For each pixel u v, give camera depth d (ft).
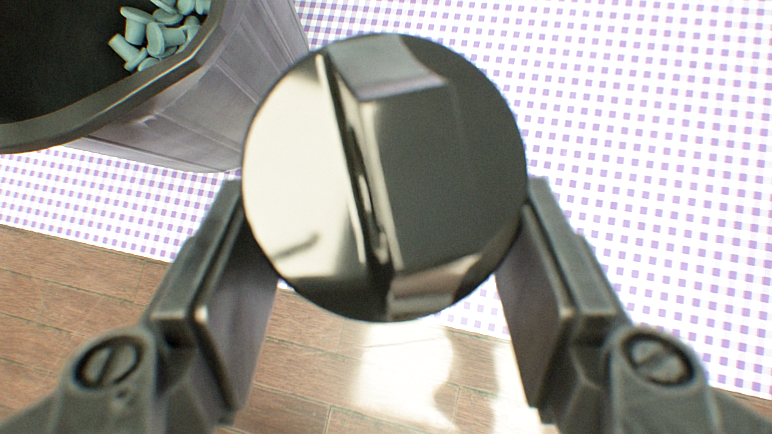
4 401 1.827
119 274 1.830
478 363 1.520
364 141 0.188
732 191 1.465
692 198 1.483
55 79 1.536
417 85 0.191
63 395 0.193
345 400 1.580
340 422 1.570
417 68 0.222
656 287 1.458
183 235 1.804
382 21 1.804
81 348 0.213
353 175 0.271
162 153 1.334
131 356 0.211
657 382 0.201
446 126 0.187
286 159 0.269
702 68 1.548
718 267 1.435
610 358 0.207
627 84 1.585
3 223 1.976
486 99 0.284
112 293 1.821
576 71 1.626
